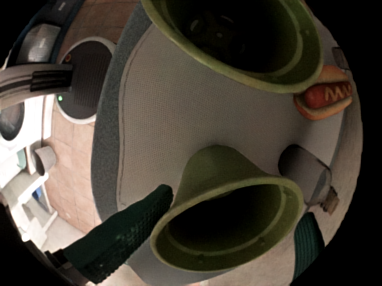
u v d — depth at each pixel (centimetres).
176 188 15.6
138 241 6.0
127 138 14.4
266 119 13.2
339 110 8.1
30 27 42.0
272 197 9.4
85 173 119.8
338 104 7.8
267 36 8.4
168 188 8.6
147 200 7.2
